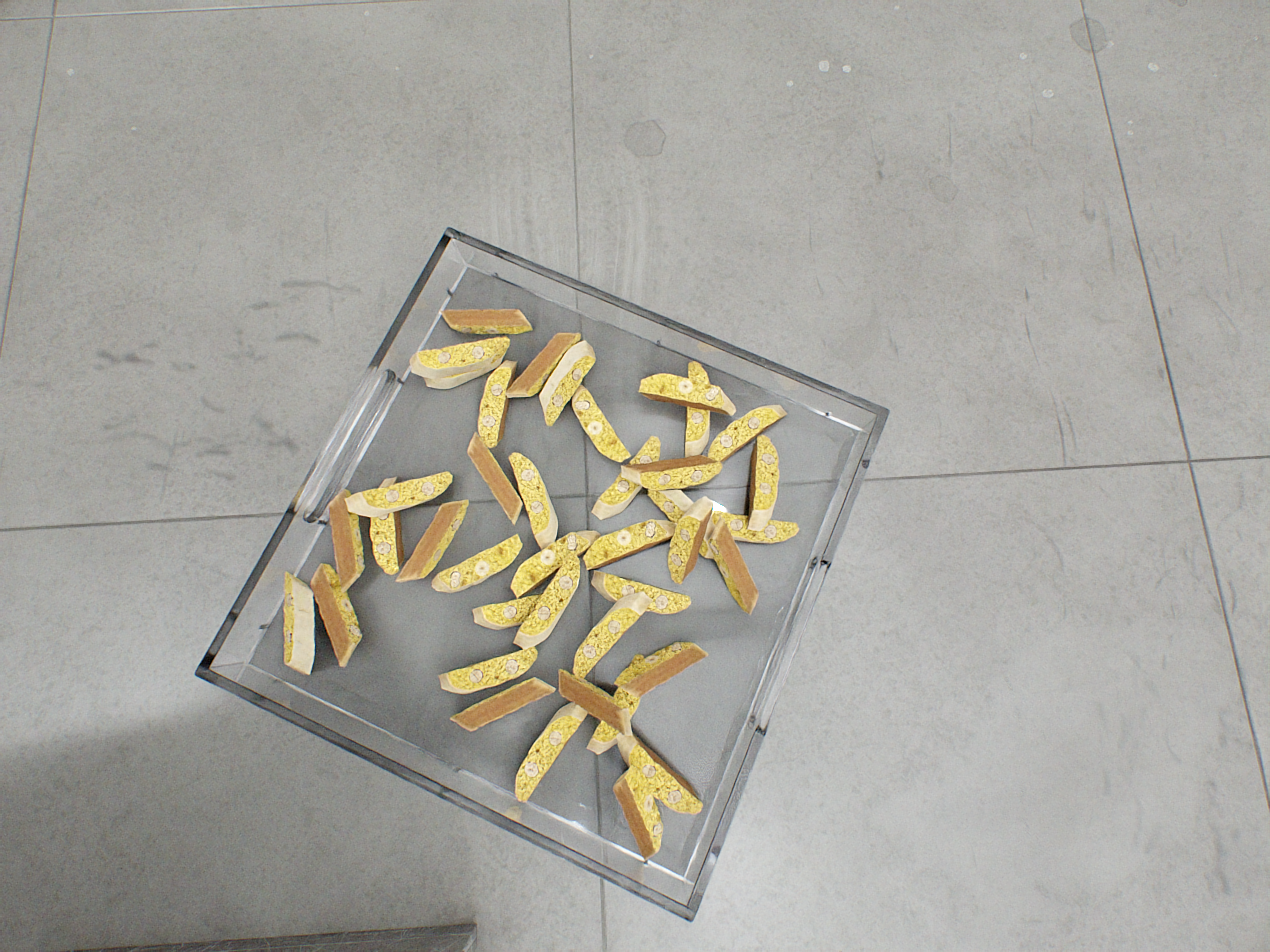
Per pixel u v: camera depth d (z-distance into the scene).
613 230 0.719
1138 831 0.593
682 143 0.742
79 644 0.627
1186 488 0.659
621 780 0.545
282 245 0.715
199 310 0.699
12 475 0.662
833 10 0.780
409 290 0.704
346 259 0.712
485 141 0.743
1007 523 0.652
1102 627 0.631
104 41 0.771
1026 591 0.638
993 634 0.629
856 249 0.714
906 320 0.697
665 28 0.775
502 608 0.610
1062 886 0.584
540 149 0.740
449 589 0.617
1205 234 0.718
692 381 0.640
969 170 0.735
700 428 0.647
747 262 0.711
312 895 0.582
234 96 0.755
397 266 0.710
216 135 0.744
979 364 0.687
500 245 0.715
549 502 0.639
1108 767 0.605
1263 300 0.702
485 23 0.776
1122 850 0.590
